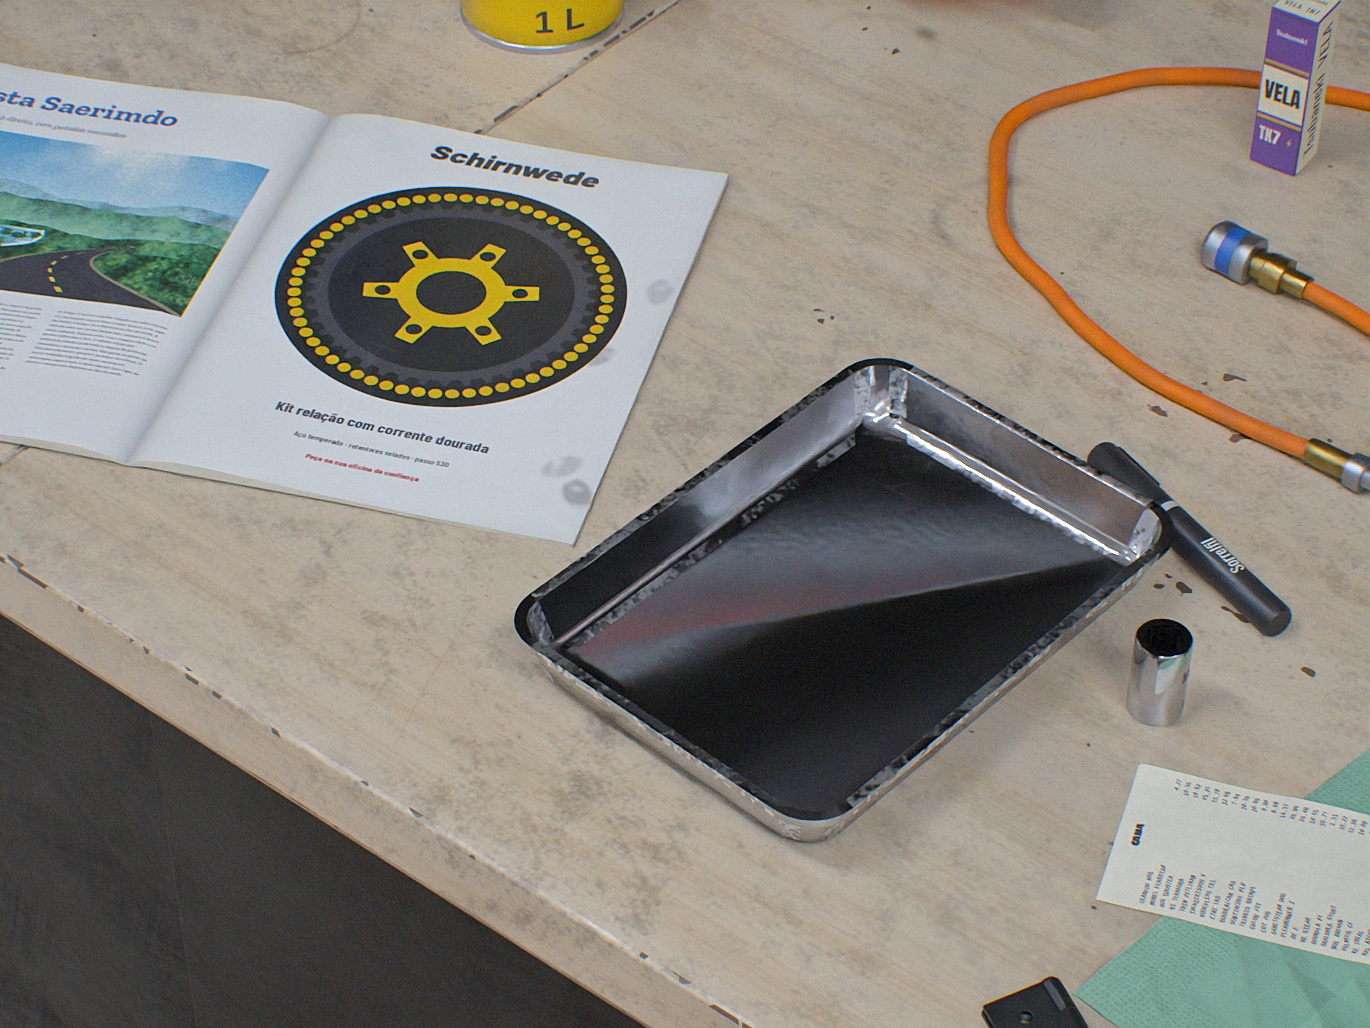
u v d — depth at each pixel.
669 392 1.495
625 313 1.533
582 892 1.267
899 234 1.585
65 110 1.658
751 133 1.648
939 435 1.460
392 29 1.719
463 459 1.455
